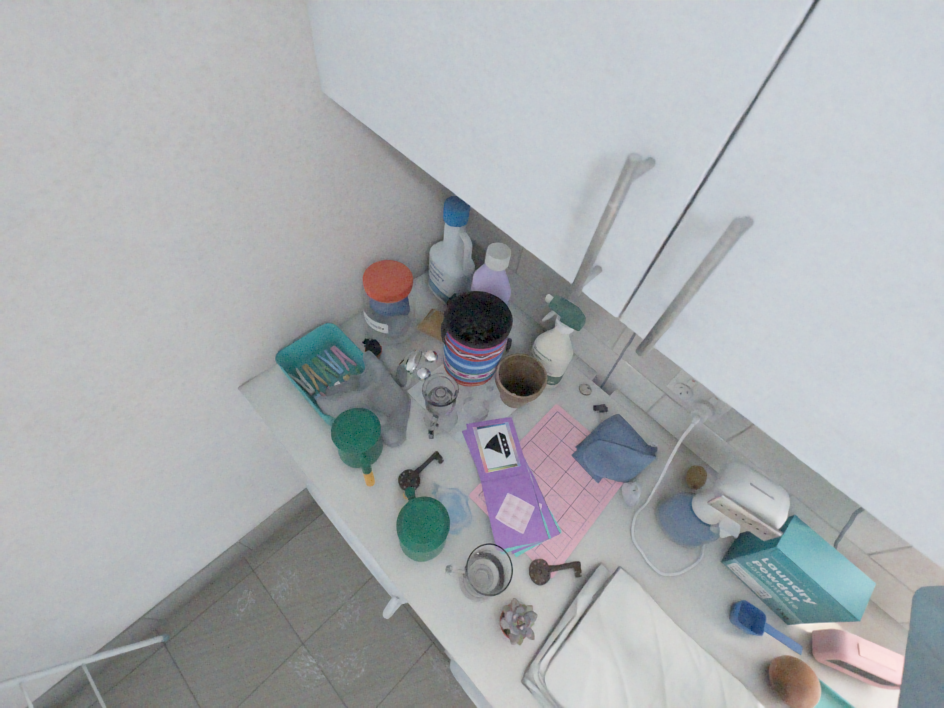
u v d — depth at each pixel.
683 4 0.297
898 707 0.665
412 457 0.946
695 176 0.353
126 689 1.365
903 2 0.230
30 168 0.498
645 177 0.383
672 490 0.977
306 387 0.989
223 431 1.054
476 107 0.475
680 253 0.400
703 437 0.982
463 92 0.477
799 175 0.304
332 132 0.745
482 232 1.138
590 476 0.969
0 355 0.599
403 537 0.754
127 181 0.574
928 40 0.231
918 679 0.667
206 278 0.752
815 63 0.267
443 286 1.126
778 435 0.433
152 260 0.665
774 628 0.819
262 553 1.610
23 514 0.794
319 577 1.591
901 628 0.879
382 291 0.957
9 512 0.770
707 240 0.375
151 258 0.662
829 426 0.390
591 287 0.502
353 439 0.832
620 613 0.790
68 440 0.762
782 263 0.343
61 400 0.705
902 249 0.286
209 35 0.537
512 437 0.989
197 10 0.513
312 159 0.751
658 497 0.965
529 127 0.441
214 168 0.643
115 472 0.889
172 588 1.377
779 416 0.420
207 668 1.416
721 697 0.738
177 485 1.061
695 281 0.354
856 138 0.273
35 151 0.491
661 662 0.756
